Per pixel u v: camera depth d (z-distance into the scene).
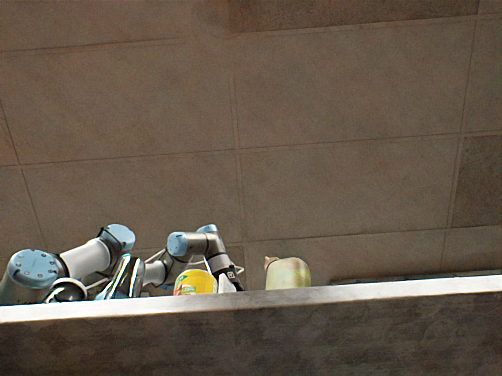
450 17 2.308
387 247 2.927
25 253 0.917
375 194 2.757
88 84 2.450
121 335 0.717
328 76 2.441
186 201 2.769
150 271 1.252
